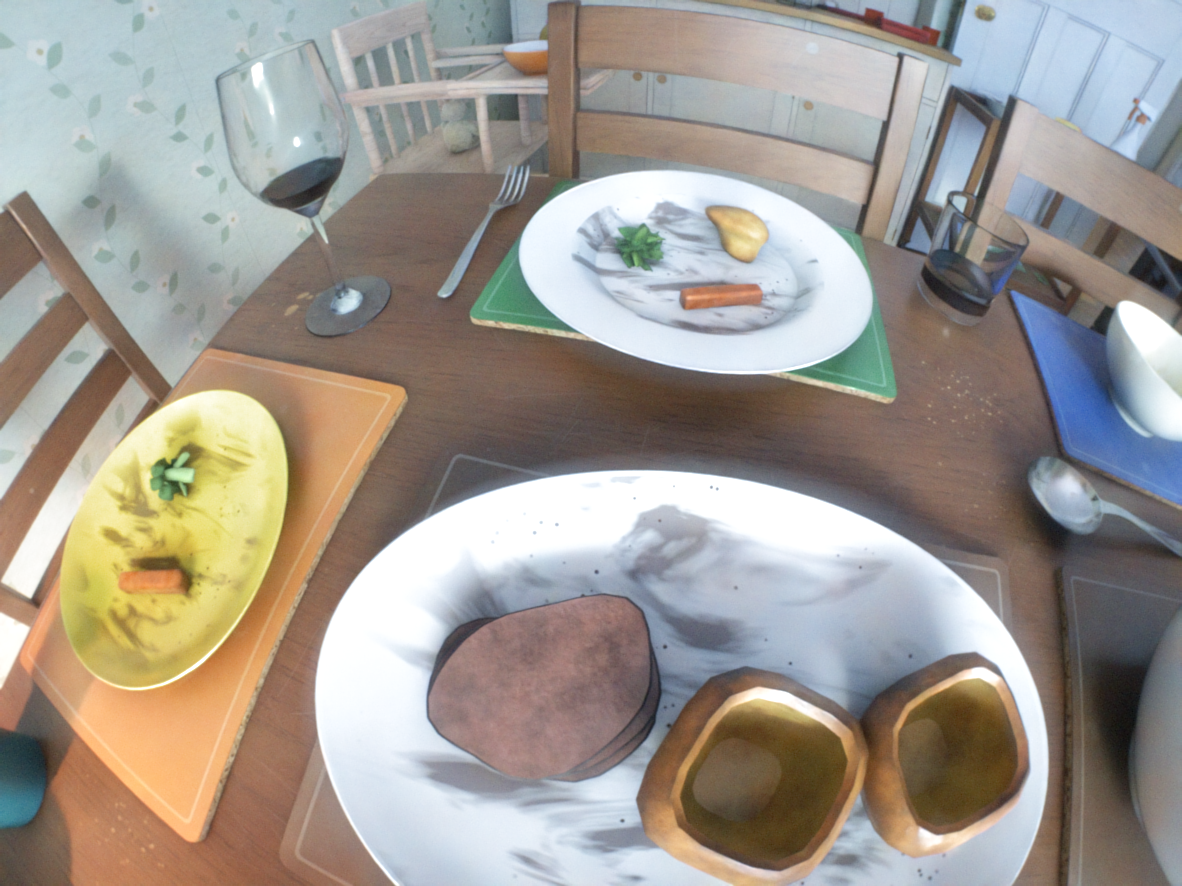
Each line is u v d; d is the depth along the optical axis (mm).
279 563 236
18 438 414
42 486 357
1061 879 123
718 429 287
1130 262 2081
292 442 281
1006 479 262
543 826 165
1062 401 294
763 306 331
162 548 231
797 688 155
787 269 358
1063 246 372
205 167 621
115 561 224
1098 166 294
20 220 275
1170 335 265
